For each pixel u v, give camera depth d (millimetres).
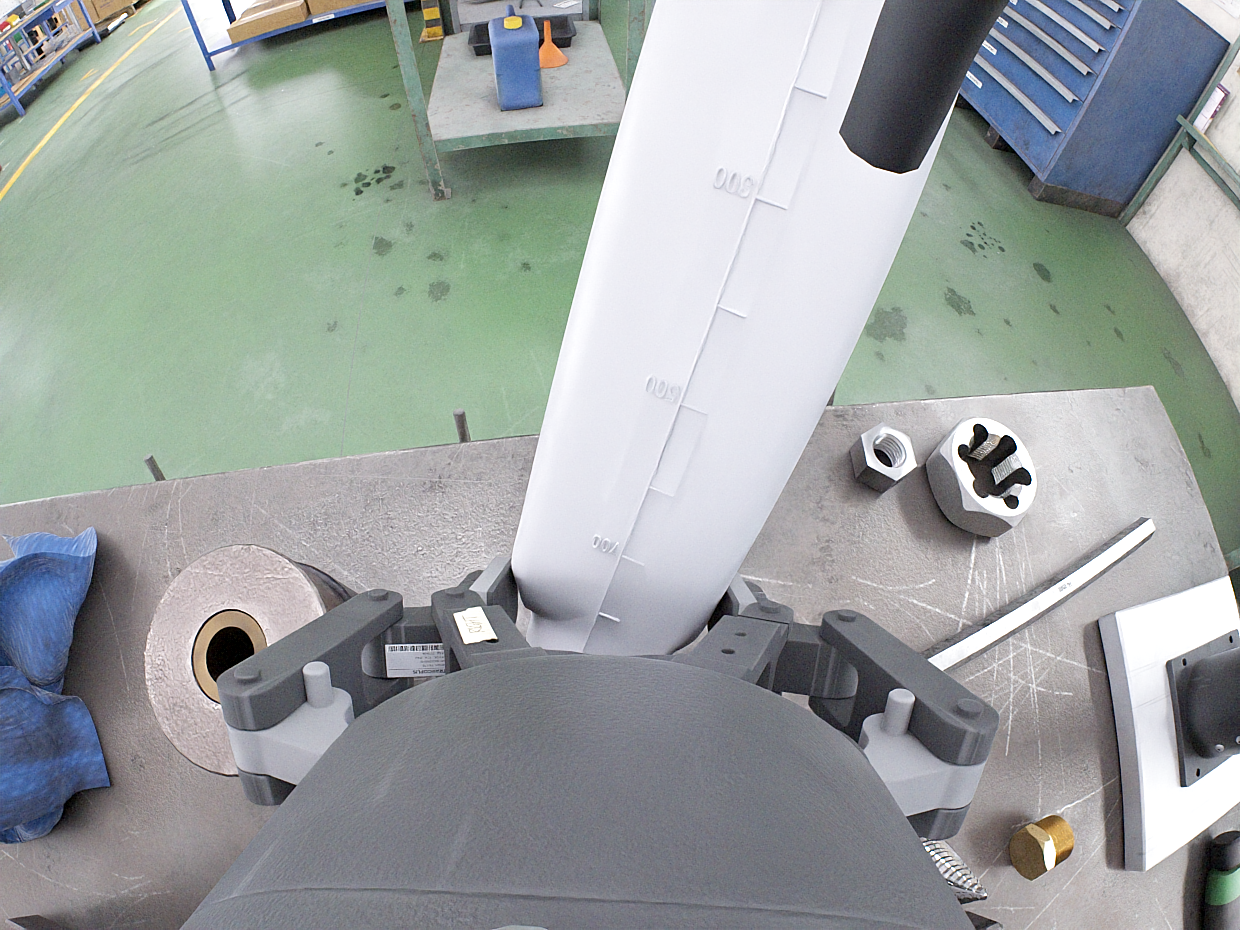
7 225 1717
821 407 112
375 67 1927
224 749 148
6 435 1137
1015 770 208
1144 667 207
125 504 271
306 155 1615
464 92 1397
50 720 193
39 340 1303
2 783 147
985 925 157
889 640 110
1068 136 1301
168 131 1864
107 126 2047
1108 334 1292
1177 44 825
